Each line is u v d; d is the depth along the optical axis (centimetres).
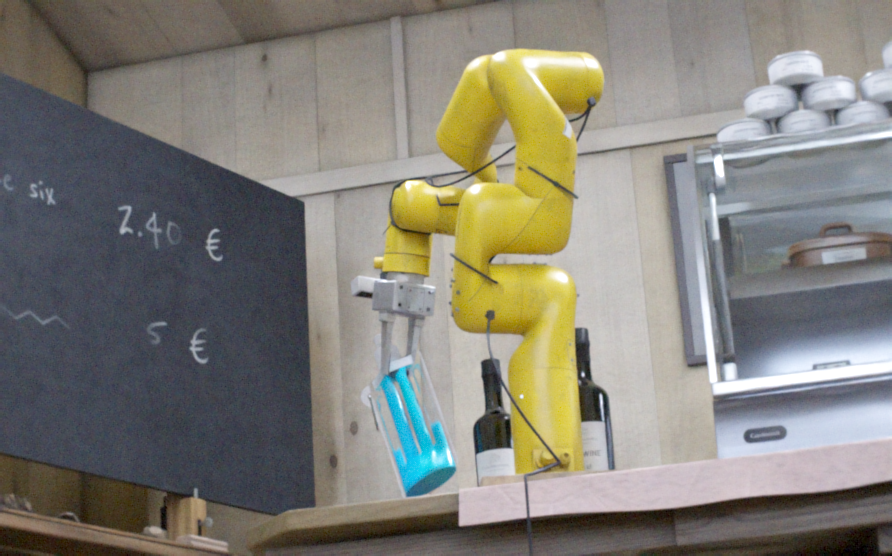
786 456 210.1
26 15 506.7
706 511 215.4
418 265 269.8
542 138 231.7
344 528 223.0
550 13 519.7
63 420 368.9
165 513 399.4
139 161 409.6
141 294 398.9
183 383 403.0
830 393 223.9
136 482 382.2
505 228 231.7
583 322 486.2
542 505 214.3
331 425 493.1
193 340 409.6
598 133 501.5
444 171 508.6
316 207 516.3
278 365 433.2
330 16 528.0
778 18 502.5
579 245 493.8
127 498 499.9
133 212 403.5
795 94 264.5
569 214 235.3
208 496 400.2
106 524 498.7
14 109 379.6
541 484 215.9
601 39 513.1
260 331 430.8
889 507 210.4
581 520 221.4
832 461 208.6
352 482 486.3
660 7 512.2
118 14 519.7
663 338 479.4
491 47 520.4
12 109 379.1
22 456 356.7
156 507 497.0
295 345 440.7
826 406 222.8
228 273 426.2
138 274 399.7
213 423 408.0
